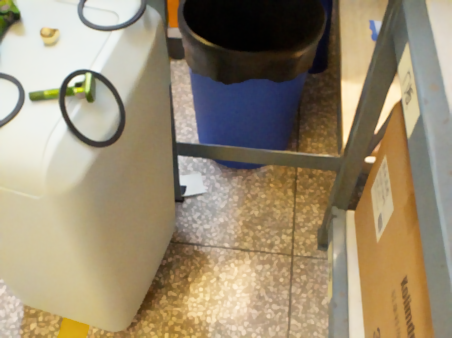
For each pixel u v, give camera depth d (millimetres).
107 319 765
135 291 785
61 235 563
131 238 691
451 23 487
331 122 1146
